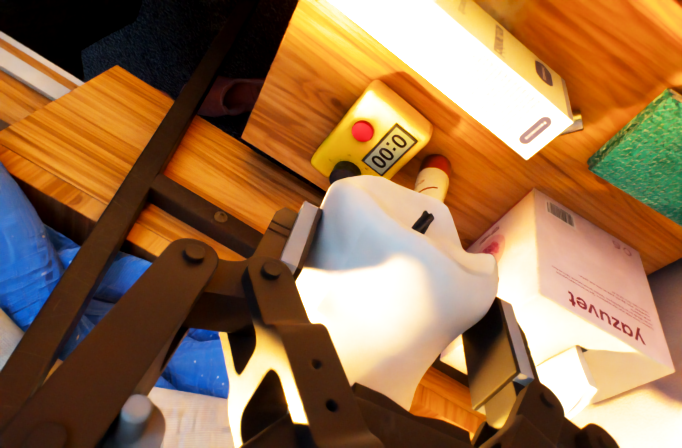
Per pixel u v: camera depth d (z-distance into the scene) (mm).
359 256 130
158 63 1108
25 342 251
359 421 83
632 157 305
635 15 265
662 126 287
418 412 391
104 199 348
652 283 396
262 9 946
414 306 129
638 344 287
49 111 370
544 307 281
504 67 247
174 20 1019
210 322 109
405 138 330
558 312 280
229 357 110
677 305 362
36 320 260
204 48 1045
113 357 75
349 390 87
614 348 288
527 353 147
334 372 89
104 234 310
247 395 99
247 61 1036
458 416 392
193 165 412
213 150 435
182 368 329
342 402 84
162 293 90
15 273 282
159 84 1149
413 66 260
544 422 116
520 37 290
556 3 272
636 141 297
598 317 286
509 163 351
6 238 281
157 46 1076
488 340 150
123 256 329
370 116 327
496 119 267
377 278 129
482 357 148
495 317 152
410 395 161
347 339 139
